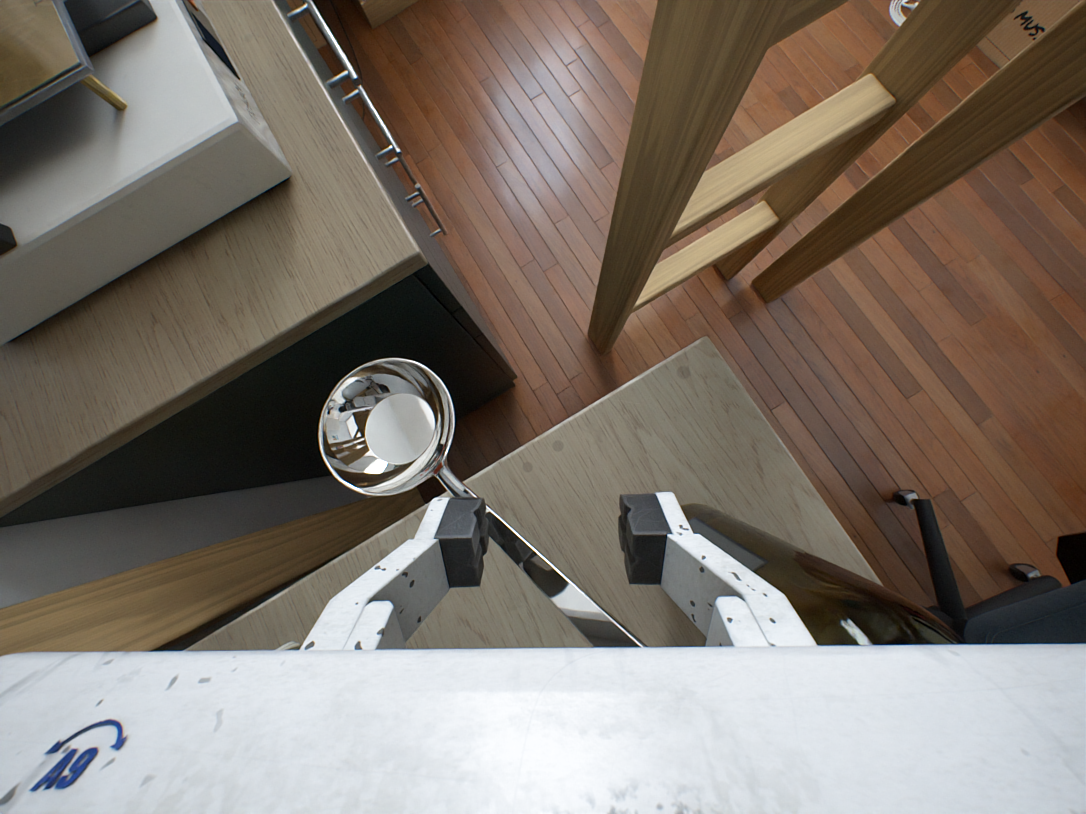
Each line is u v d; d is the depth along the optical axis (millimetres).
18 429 334
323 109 360
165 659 56
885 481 1001
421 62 1284
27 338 347
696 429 334
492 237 1175
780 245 1110
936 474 995
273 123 362
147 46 297
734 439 331
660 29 276
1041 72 441
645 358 1090
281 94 366
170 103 287
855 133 549
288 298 335
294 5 1191
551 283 1141
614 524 327
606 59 1237
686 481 328
